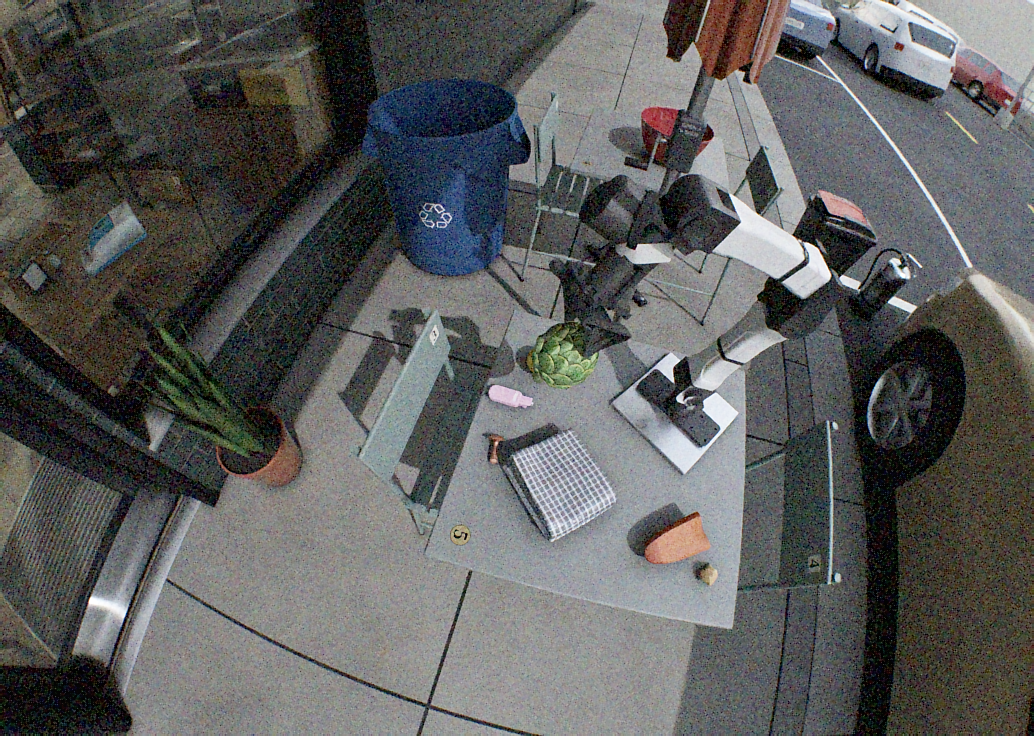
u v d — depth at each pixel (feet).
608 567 2.341
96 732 2.340
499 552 2.354
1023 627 1.888
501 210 6.026
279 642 3.812
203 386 3.193
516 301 6.506
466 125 6.002
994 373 3.186
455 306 6.379
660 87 11.959
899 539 4.098
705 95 2.421
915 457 4.210
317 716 3.450
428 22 5.981
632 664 3.994
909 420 4.563
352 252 6.436
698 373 2.354
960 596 2.786
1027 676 1.596
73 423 2.444
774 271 1.581
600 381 3.006
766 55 2.049
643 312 6.570
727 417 2.871
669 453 2.702
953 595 2.886
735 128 10.834
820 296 1.579
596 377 3.021
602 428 2.813
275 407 5.296
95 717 2.481
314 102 5.207
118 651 3.341
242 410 3.787
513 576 2.287
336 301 6.306
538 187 5.207
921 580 3.445
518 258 7.015
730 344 2.127
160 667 3.382
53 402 2.224
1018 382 2.829
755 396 5.888
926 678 2.728
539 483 2.357
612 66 12.670
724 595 2.267
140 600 3.742
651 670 3.960
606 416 2.862
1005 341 3.106
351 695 3.623
